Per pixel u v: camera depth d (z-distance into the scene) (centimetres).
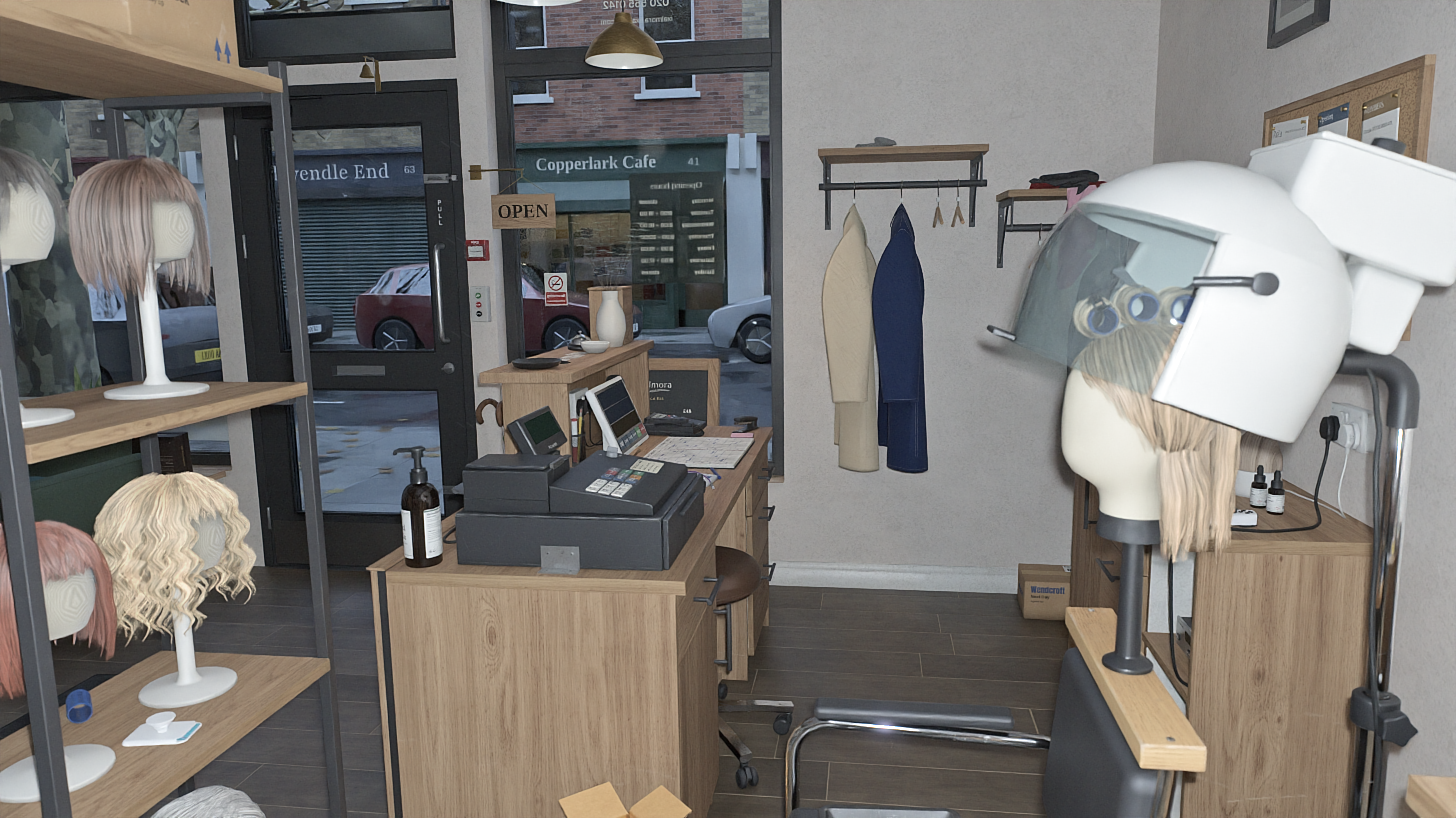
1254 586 195.9
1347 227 106.2
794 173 382.0
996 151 370.0
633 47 285.2
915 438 334.3
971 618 367.4
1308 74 233.5
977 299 379.4
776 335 402.4
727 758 267.8
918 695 304.2
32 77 146.6
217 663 176.8
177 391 154.2
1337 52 219.0
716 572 258.8
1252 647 197.8
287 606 390.8
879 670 322.9
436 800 201.8
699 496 225.0
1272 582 195.3
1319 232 106.1
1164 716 113.5
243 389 161.9
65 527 134.0
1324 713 197.8
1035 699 300.3
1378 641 121.6
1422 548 183.8
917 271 326.7
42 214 126.8
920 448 335.2
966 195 374.0
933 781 254.6
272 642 353.9
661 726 192.0
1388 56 197.3
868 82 372.8
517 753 197.4
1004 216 373.2
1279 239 103.0
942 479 392.2
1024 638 347.7
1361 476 206.8
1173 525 116.4
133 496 155.5
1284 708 198.8
